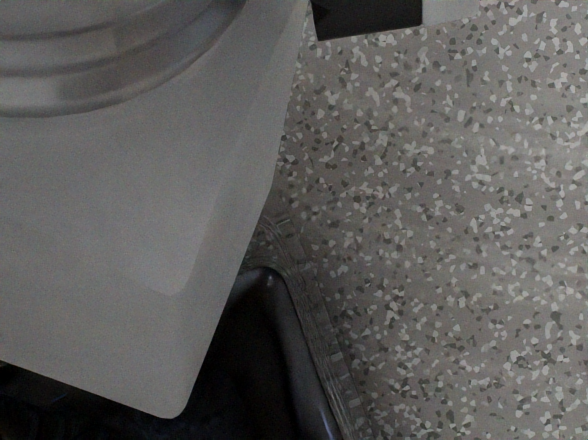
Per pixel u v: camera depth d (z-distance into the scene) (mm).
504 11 360
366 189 379
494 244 370
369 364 386
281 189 386
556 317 368
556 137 361
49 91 77
